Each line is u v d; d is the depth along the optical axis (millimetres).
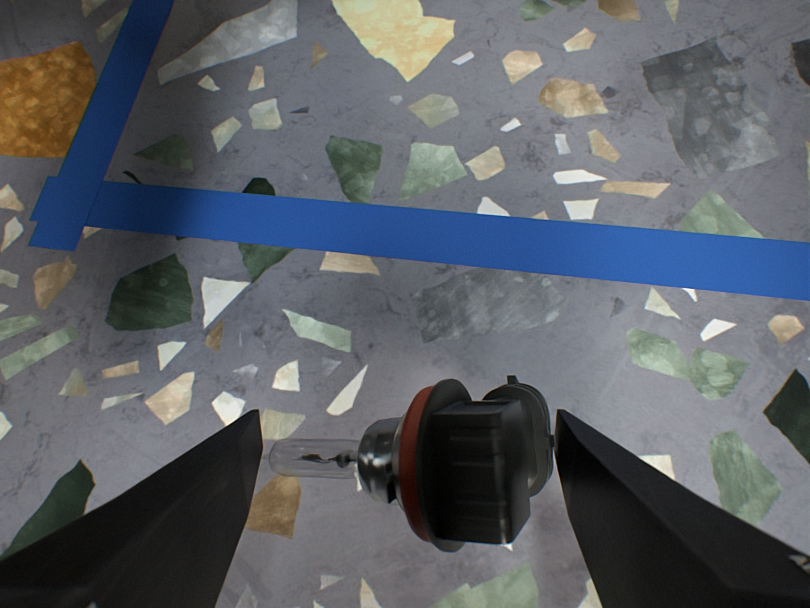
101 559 73
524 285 172
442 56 206
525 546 148
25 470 171
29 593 60
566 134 189
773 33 193
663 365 159
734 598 67
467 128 194
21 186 209
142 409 173
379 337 172
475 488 97
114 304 187
